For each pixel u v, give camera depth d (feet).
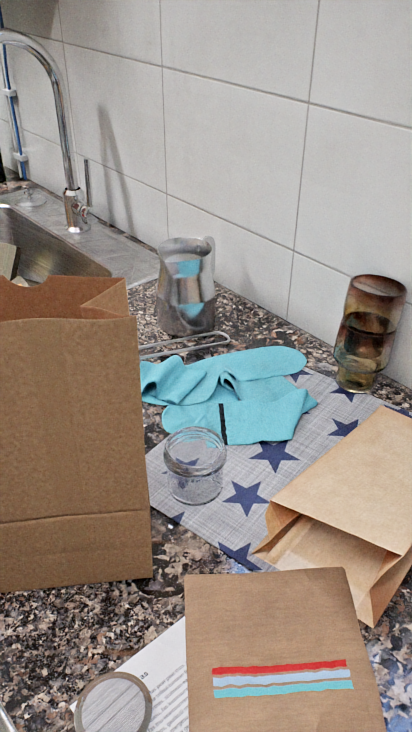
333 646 1.654
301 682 1.563
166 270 2.757
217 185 3.048
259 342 2.906
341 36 2.203
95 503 1.630
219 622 1.706
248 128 2.733
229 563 1.893
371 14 2.084
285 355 2.797
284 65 2.445
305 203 2.653
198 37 2.743
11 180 4.682
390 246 2.405
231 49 2.623
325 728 1.482
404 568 1.861
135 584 1.828
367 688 1.554
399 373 2.633
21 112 4.349
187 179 3.212
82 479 1.577
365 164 2.342
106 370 1.383
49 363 1.373
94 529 1.688
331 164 2.464
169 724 1.506
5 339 1.320
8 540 1.666
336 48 2.238
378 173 2.314
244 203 2.950
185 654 1.652
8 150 4.775
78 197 3.763
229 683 1.554
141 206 3.651
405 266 2.389
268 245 2.940
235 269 3.207
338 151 2.413
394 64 2.093
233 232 3.100
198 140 3.022
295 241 2.791
